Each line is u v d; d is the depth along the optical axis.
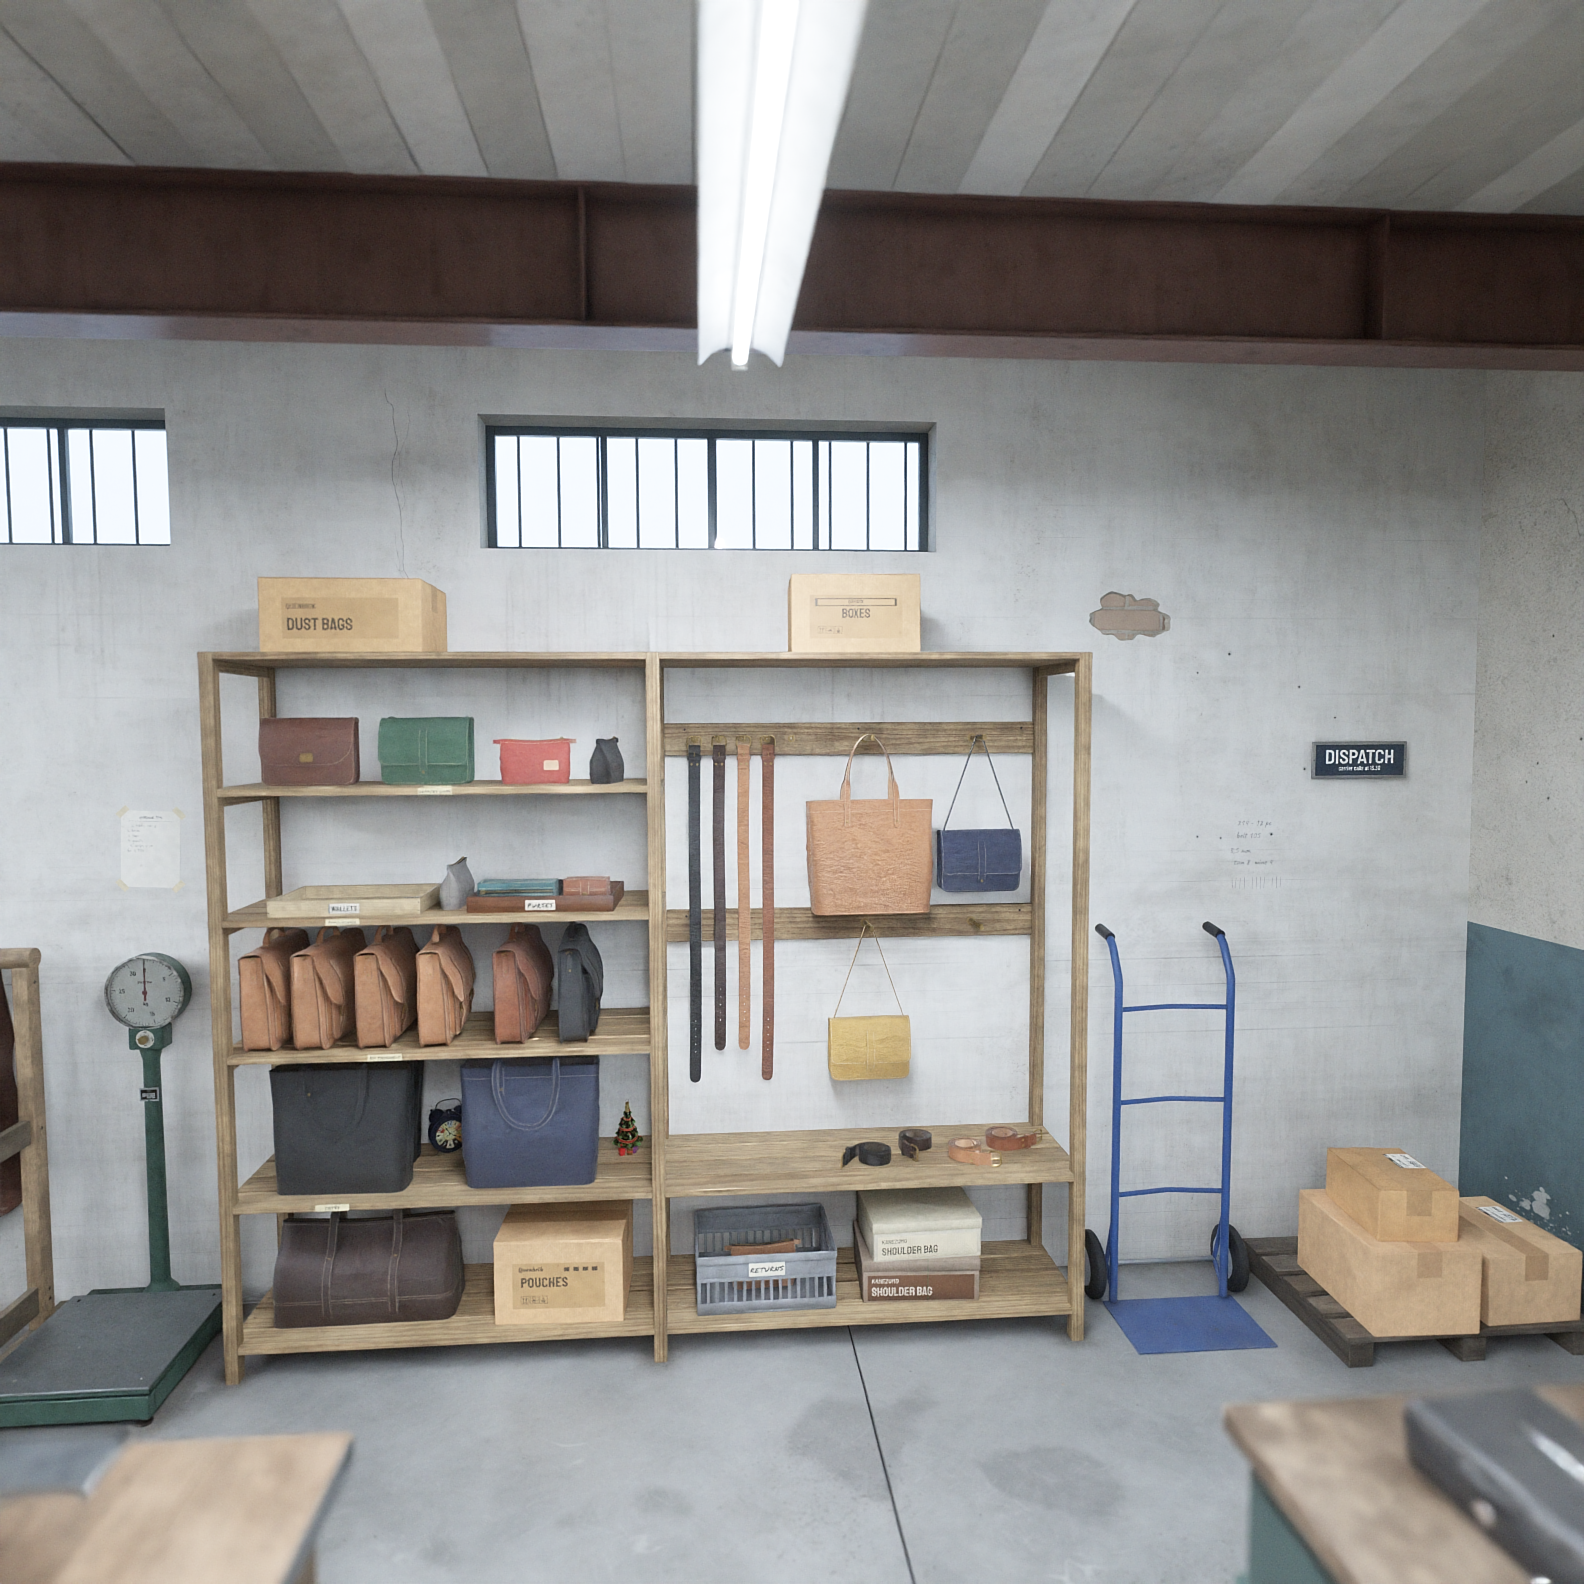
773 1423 2.687
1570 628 3.079
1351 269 2.573
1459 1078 3.536
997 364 3.272
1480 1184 3.457
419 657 2.782
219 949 2.785
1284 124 2.145
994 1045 3.402
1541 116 2.121
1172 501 3.341
